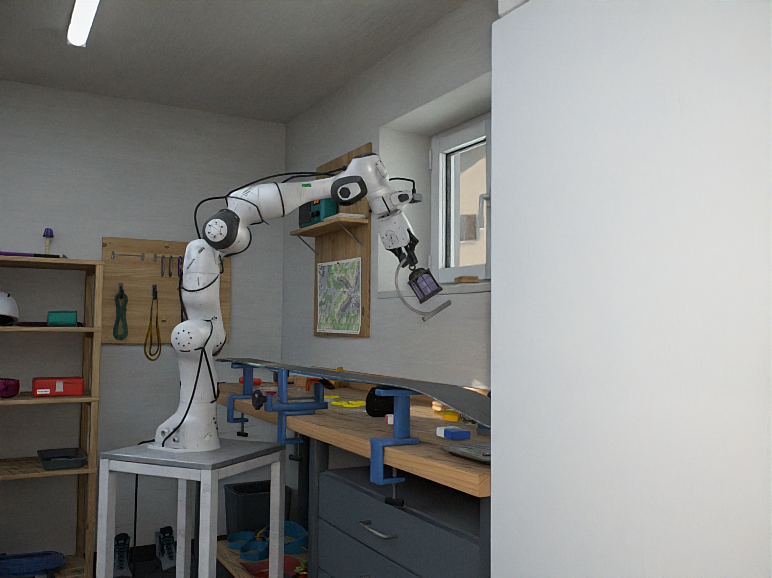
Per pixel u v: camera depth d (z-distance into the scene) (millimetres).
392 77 2913
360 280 3053
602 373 1008
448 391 1464
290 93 3463
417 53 2744
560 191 1098
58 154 3413
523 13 1193
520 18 1199
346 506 1855
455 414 2023
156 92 3470
